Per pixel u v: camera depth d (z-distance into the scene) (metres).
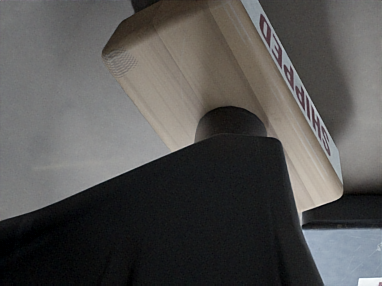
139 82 0.113
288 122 0.123
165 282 0.059
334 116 0.153
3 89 0.137
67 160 0.156
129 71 0.111
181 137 0.124
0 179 0.158
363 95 0.149
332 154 0.142
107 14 0.126
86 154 0.155
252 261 0.065
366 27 0.135
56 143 0.151
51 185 0.162
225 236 0.068
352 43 0.138
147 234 0.064
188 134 0.123
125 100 0.143
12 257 0.055
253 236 0.069
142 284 0.058
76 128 0.148
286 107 0.121
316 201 0.141
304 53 0.139
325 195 0.140
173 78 0.113
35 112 0.143
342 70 0.143
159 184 0.073
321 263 0.169
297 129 0.125
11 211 0.168
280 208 0.073
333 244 0.163
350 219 0.163
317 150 0.131
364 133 0.158
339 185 0.140
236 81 0.115
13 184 0.160
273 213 0.072
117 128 0.149
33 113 0.143
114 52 0.108
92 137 0.151
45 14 0.124
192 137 0.124
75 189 0.164
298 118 0.124
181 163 0.078
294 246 0.064
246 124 0.116
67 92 0.140
